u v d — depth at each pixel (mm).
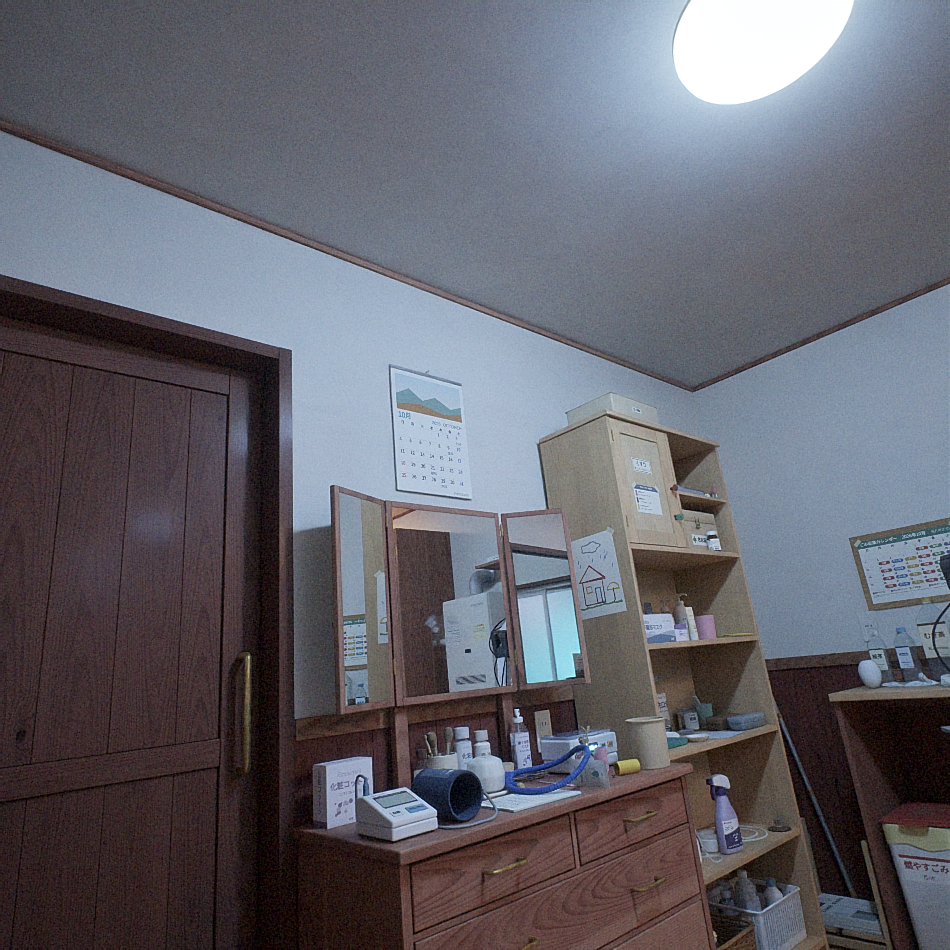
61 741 1334
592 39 1466
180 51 1399
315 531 1743
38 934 1223
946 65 1626
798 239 2270
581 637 2001
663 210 2054
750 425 3183
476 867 1270
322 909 1343
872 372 2792
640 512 2201
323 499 1789
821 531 2864
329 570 1736
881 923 2189
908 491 2630
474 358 2380
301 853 1438
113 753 1382
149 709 1455
